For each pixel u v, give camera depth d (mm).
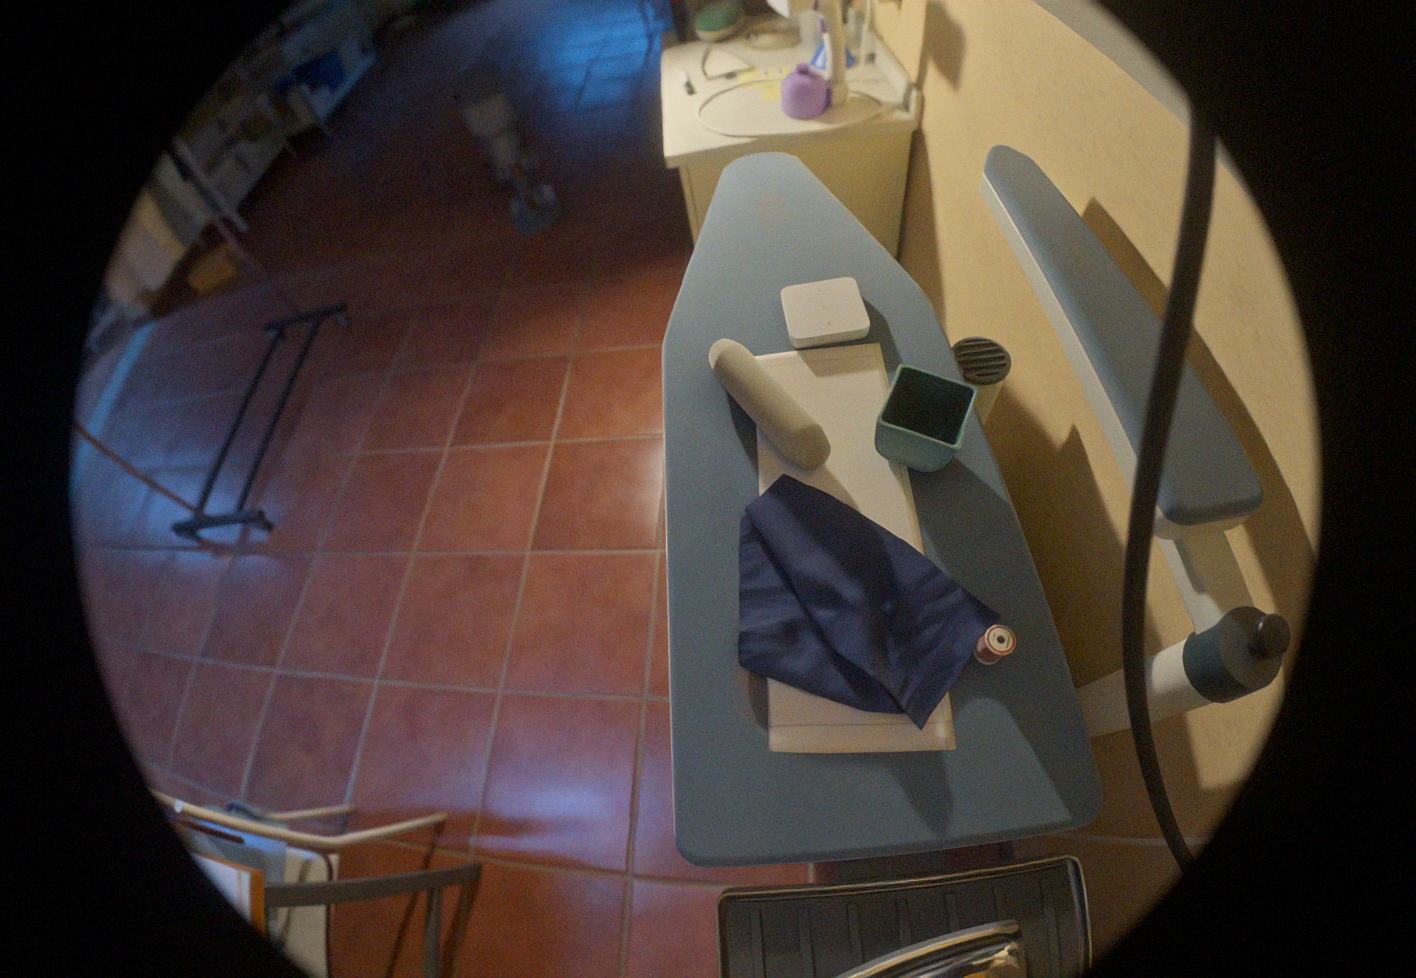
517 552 1707
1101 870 696
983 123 824
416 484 1917
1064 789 440
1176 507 380
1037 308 775
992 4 690
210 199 3178
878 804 464
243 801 1423
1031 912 409
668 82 1347
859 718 502
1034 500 869
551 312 2265
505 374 2122
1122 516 635
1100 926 672
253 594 1799
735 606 580
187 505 1748
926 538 582
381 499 1911
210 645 1721
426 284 2546
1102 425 466
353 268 2771
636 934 1142
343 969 1151
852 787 475
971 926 414
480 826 1312
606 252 2412
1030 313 798
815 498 618
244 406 2169
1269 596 403
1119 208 549
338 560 1808
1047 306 539
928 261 1207
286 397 2146
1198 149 183
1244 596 367
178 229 1606
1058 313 519
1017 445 907
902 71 1099
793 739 503
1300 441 353
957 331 1104
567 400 1995
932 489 609
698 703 536
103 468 2397
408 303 2494
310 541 1872
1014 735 471
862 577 559
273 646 1678
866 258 817
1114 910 640
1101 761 711
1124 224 547
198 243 3373
